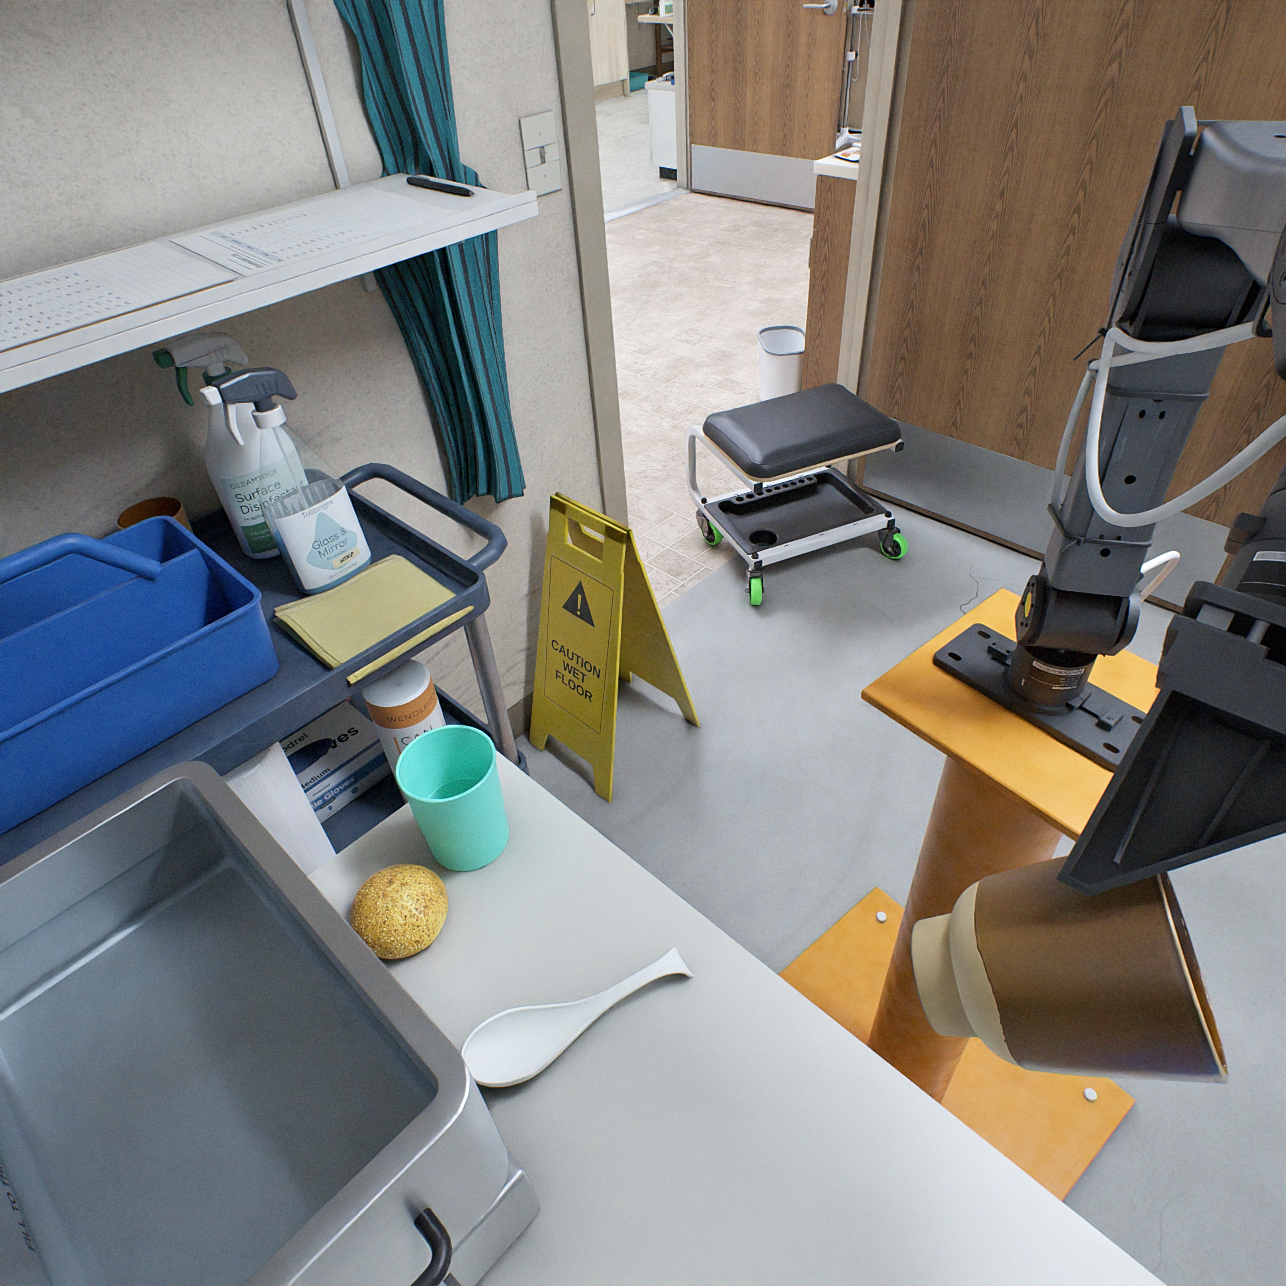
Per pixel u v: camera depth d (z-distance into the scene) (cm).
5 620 96.5
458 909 65.7
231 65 102.1
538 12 127.3
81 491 110.2
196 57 99.3
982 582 233.9
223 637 89.3
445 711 140.0
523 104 131.9
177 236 103.0
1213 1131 130.7
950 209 207.0
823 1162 51.3
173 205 104.0
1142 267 51.6
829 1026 57.4
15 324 81.4
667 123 554.7
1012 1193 49.6
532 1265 48.3
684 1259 48.1
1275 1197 123.9
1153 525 61.8
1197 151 46.5
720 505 248.0
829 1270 47.3
